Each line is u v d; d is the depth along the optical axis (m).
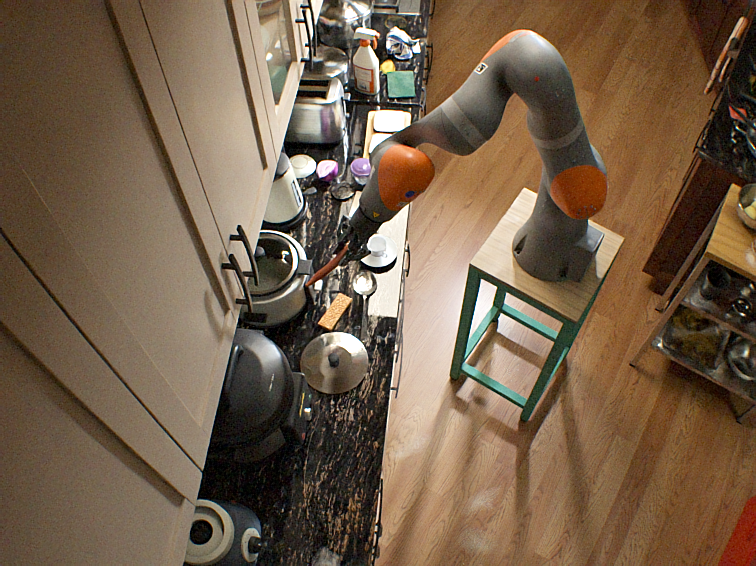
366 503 1.631
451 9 4.121
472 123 1.428
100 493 0.795
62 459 0.698
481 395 2.747
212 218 1.134
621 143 3.467
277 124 1.528
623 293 2.978
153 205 0.898
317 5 1.845
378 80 2.347
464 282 3.034
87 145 0.699
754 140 2.215
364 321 1.886
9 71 0.538
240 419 1.482
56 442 0.684
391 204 1.550
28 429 0.627
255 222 1.421
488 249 2.070
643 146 3.454
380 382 1.800
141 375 0.888
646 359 2.802
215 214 1.148
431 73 3.787
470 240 3.155
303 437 1.661
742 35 2.845
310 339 1.874
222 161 1.181
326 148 2.252
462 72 3.786
